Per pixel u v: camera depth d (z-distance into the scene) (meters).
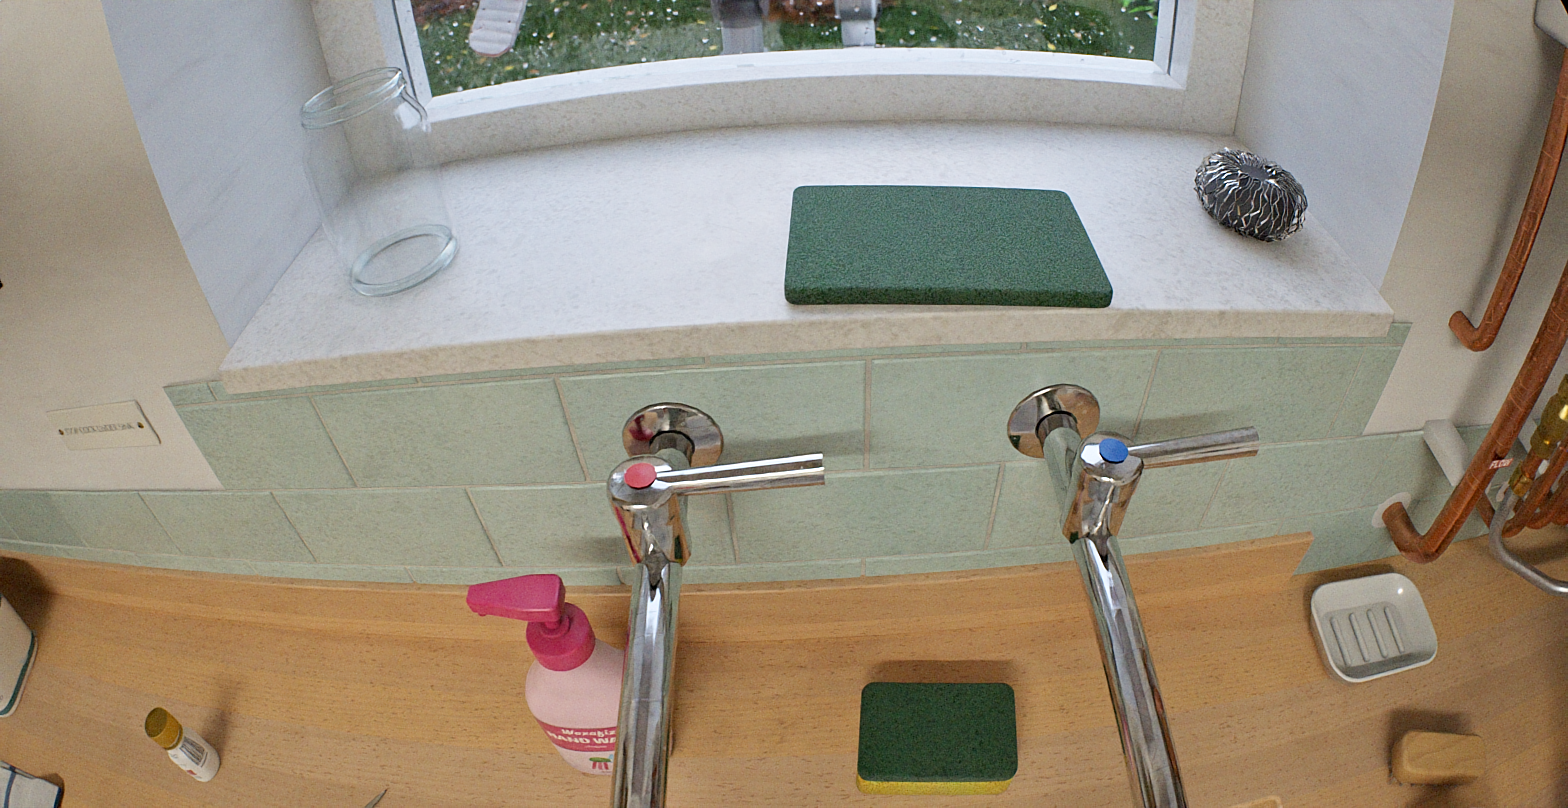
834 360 0.385
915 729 0.449
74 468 0.448
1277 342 0.372
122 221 0.311
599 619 0.521
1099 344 0.374
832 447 0.422
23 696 0.474
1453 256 0.326
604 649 0.413
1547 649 0.413
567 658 0.379
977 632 0.530
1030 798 0.438
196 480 0.452
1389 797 0.378
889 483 0.441
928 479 0.439
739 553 0.484
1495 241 0.314
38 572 0.544
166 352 0.374
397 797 0.454
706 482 0.328
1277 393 0.395
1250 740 0.438
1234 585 0.513
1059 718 0.475
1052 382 0.391
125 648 0.529
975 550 0.486
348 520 0.468
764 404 0.402
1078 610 0.522
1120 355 0.379
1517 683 0.403
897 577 0.498
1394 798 0.376
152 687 0.502
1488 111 0.261
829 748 0.477
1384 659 0.452
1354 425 0.413
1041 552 0.487
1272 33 0.409
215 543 0.494
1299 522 0.478
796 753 0.476
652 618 0.328
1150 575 0.497
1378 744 0.410
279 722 0.490
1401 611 0.477
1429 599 0.485
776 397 0.398
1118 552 0.336
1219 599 0.524
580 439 0.418
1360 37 0.316
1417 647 0.449
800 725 0.491
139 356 0.375
